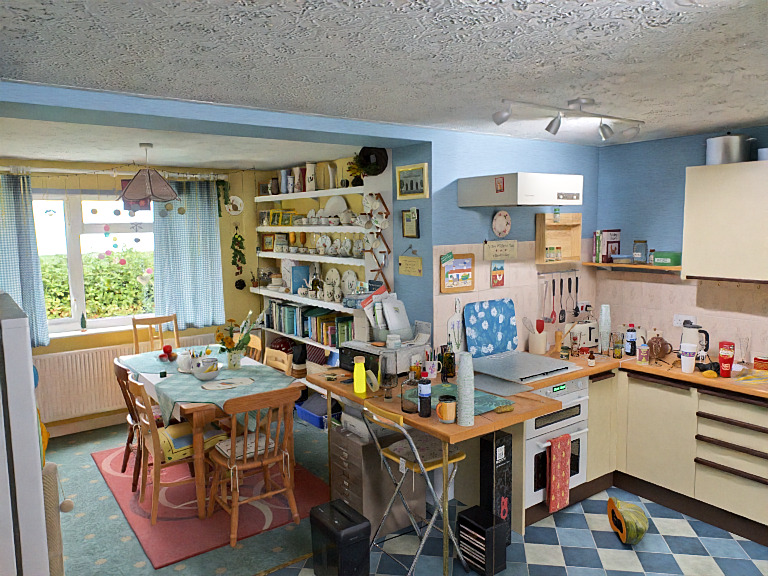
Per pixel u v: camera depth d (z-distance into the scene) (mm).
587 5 1552
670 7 1579
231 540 3386
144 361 4681
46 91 2360
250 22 1643
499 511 3265
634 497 3916
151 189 3931
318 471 4388
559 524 3581
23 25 1652
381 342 3583
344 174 5101
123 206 5123
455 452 3040
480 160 3819
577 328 4168
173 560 3238
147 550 3341
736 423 3316
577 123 3452
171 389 3884
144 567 3199
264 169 6077
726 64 2179
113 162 5229
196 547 3363
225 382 4024
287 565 3186
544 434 3503
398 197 3841
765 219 3396
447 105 2854
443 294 3714
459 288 3765
